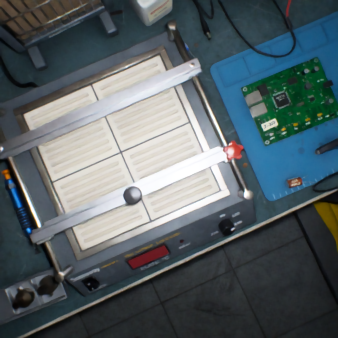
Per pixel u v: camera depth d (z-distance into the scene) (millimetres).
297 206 544
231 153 403
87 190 469
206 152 427
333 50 544
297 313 1308
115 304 1314
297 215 1080
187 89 475
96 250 465
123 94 423
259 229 1317
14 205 531
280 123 539
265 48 545
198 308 1311
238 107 543
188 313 1311
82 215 420
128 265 492
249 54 545
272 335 1307
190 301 1312
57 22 510
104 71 471
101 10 520
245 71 544
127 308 1314
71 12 503
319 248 1070
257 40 549
